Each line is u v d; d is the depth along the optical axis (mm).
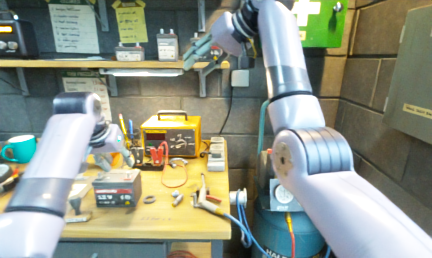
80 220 582
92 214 615
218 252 606
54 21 1013
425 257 181
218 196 699
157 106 1131
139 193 678
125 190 627
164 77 1088
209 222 589
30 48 899
